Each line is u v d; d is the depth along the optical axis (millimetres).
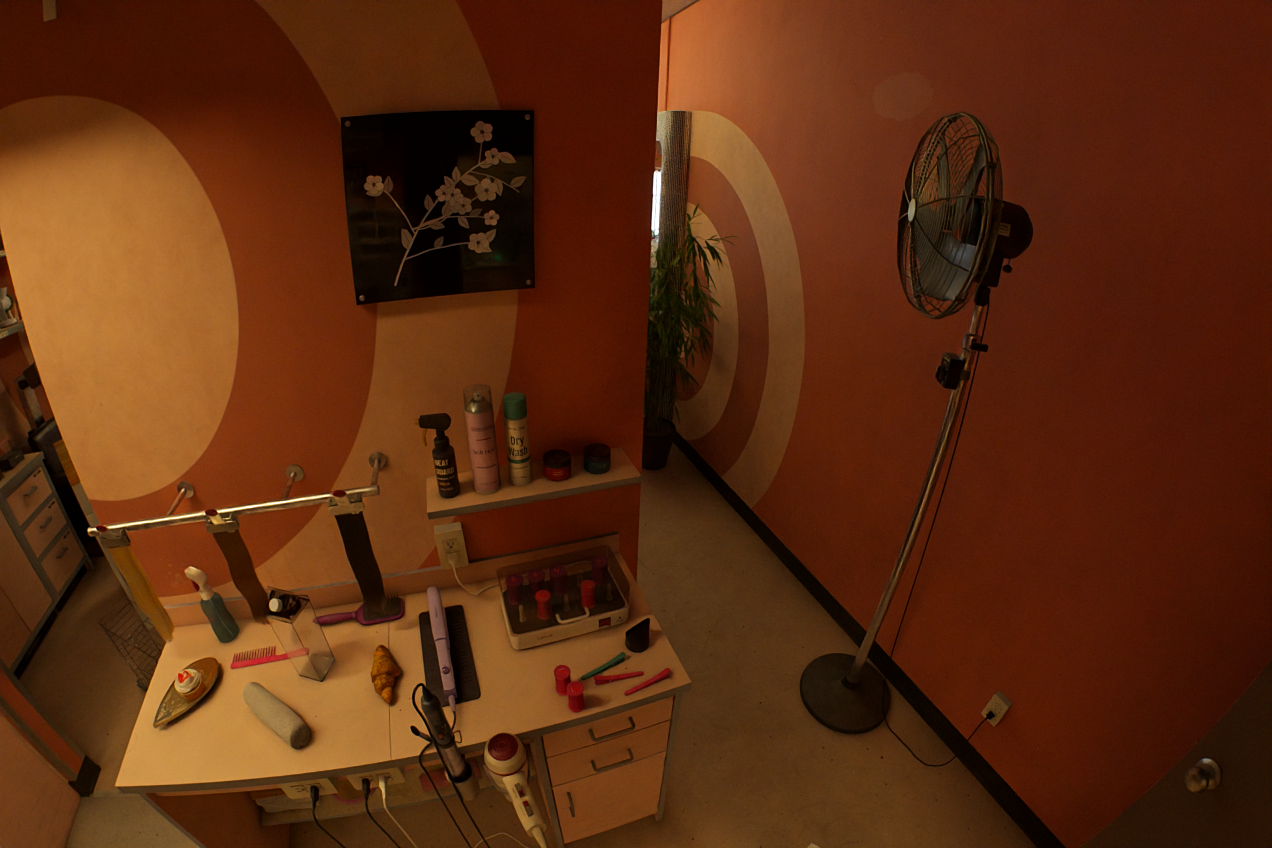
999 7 1069
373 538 1147
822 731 1777
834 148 1913
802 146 2094
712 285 3077
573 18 836
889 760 1633
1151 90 761
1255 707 483
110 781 1106
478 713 951
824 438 2297
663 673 1065
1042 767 1249
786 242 2341
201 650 943
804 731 1782
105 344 703
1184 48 646
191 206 697
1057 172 1082
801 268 2272
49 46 427
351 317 926
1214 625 778
